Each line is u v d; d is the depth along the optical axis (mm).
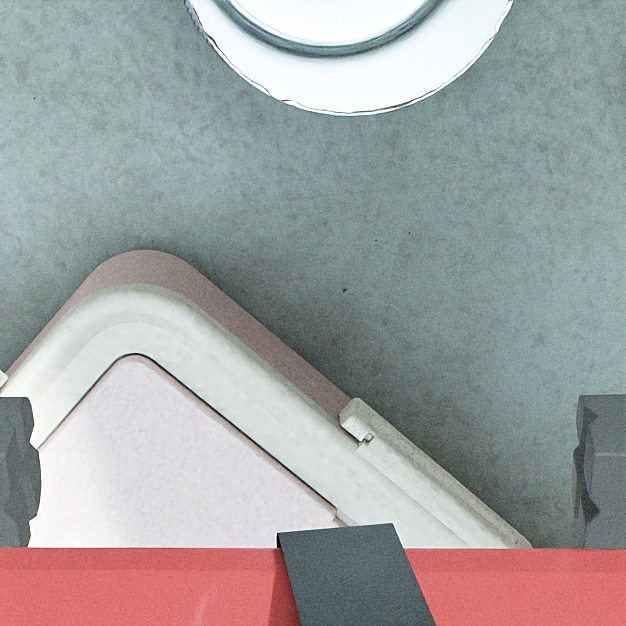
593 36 472
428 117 483
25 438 220
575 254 502
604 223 498
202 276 496
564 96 480
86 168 492
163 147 489
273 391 454
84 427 458
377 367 520
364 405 472
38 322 515
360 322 513
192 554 175
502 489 539
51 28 473
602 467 203
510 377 521
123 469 464
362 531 175
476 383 522
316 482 469
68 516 471
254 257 504
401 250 502
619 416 208
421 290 508
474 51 374
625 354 517
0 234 502
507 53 474
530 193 494
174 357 452
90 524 472
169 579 170
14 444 213
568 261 503
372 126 485
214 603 167
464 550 173
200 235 501
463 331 514
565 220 497
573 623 162
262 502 468
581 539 213
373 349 517
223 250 503
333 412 487
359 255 503
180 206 497
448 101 481
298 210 497
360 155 489
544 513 543
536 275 505
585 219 497
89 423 457
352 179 492
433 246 502
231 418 460
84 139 488
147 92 481
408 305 511
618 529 208
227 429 458
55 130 487
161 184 494
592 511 209
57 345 448
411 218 498
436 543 476
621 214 496
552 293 508
